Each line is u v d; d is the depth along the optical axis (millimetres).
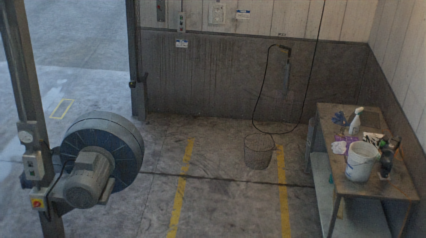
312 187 5050
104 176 3203
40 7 9358
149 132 5799
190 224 4508
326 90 5819
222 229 4471
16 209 4580
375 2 5192
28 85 2862
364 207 4415
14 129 5729
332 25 5371
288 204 4806
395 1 4596
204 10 5398
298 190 4998
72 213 4566
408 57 4131
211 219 4577
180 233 4404
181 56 5731
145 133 5777
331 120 4543
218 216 4616
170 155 5420
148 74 5900
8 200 4681
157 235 4371
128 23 5444
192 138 5730
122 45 7978
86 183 3004
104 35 8308
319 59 5606
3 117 5943
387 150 3536
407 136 4011
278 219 4617
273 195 4913
